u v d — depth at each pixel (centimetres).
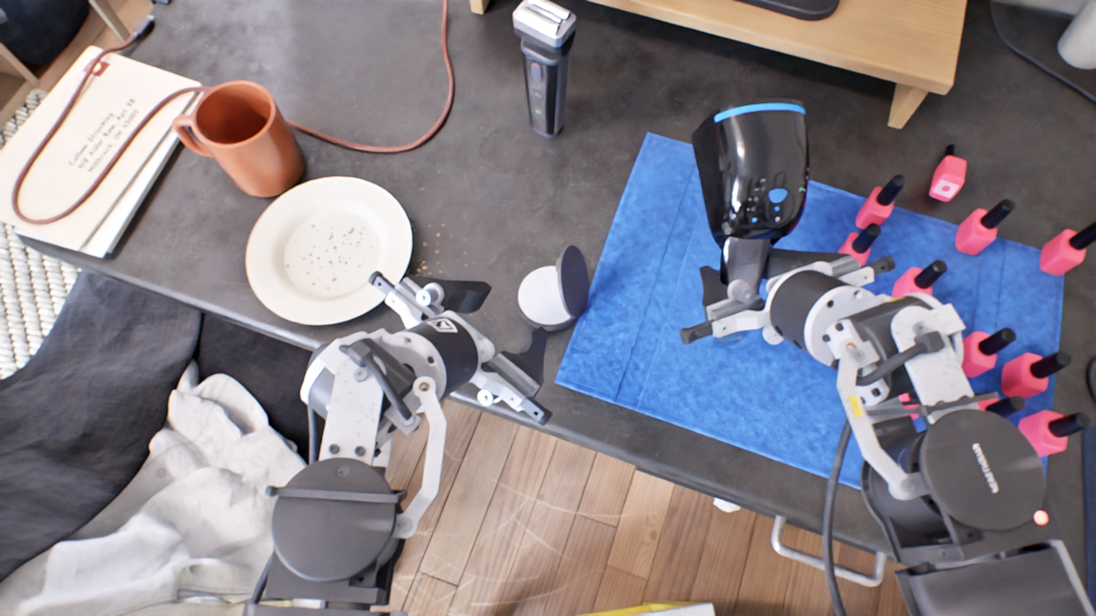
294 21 84.3
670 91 80.2
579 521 132.7
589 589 128.0
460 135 77.8
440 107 79.3
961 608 34.9
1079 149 77.2
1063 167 76.2
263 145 67.4
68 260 72.2
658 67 81.6
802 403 65.4
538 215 73.8
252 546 85.7
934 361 38.1
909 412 37.4
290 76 81.0
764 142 50.9
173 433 90.5
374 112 79.0
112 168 73.7
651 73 81.3
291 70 81.4
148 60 81.9
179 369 94.5
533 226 73.3
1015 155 76.8
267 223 71.6
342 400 38.9
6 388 91.3
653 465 63.8
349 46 82.8
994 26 81.8
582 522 132.6
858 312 42.0
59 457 80.6
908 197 74.7
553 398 66.0
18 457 77.4
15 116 170.4
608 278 70.5
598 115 78.9
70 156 74.3
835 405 65.4
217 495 84.0
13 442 80.6
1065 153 76.9
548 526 132.4
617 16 84.7
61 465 79.1
